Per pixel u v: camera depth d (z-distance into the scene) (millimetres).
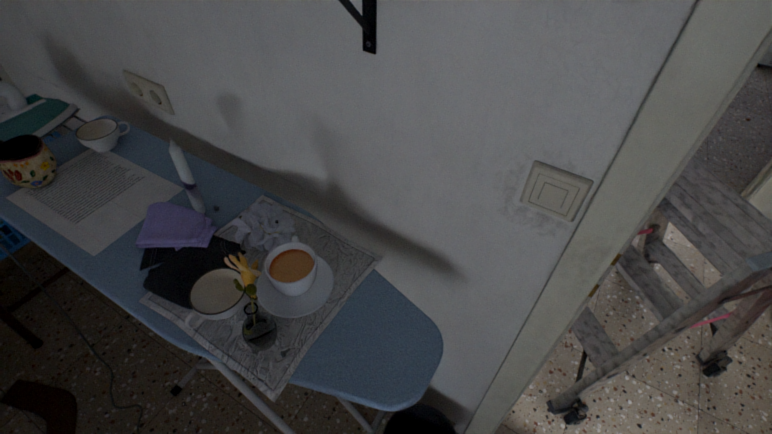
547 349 802
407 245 851
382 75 617
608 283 1787
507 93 531
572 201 570
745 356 1565
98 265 735
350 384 603
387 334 660
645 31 413
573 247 615
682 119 433
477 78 540
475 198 673
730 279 953
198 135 1022
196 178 904
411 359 632
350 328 665
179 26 795
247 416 1369
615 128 487
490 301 822
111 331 1564
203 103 920
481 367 1004
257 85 783
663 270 1845
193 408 1381
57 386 1414
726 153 2478
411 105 623
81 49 1065
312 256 680
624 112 471
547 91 503
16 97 942
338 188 853
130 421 1345
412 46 561
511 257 714
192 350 634
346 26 596
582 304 695
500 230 688
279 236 767
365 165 764
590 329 1315
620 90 459
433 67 564
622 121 478
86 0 909
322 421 1366
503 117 556
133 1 822
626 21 416
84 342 1529
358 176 794
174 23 798
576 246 610
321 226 816
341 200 874
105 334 1554
